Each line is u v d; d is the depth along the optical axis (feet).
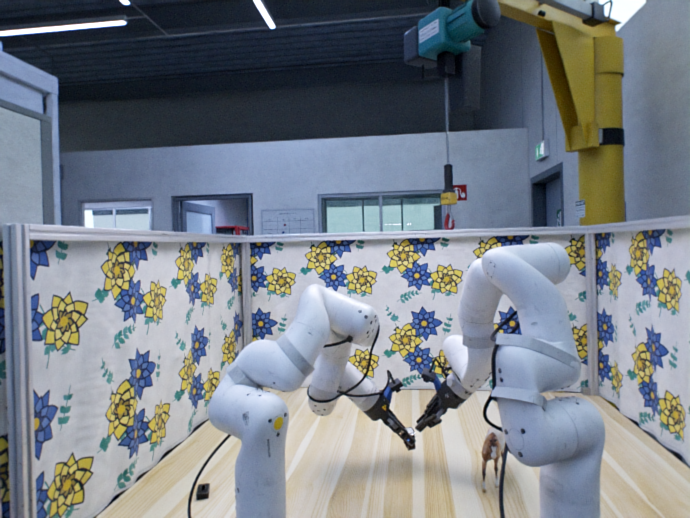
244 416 2.723
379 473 4.117
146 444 4.277
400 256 6.512
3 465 2.814
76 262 3.468
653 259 4.651
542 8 8.239
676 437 4.386
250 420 2.693
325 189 19.130
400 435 4.080
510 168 18.214
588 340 6.098
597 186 8.832
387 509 3.553
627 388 5.280
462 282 6.385
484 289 3.244
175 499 3.770
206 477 4.121
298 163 19.263
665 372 4.503
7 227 2.786
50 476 3.159
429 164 18.601
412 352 6.505
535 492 3.742
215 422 2.911
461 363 3.653
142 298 4.291
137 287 4.220
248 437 2.687
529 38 17.671
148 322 4.351
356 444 4.729
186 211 20.612
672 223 4.104
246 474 2.718
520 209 18.178
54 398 3.232
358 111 32.094
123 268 4.005
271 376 2.939
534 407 2.376
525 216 18.156
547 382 2.468
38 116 6.066
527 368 2.423
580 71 8.529
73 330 3.429
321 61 28.648
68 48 26.157
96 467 3.587
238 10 21.385
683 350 4.169
